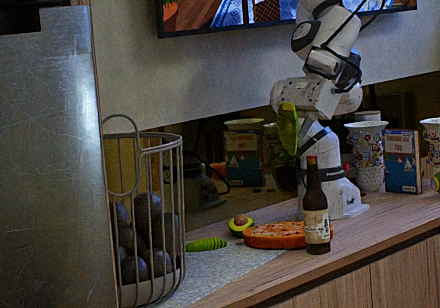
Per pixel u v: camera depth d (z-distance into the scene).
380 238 2.914
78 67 1.922
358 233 2.996
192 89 3.125
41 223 1.857
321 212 2.771
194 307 2.394
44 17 1.858
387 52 3.935
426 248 3.075
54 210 1.880
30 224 1.838
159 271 2.404
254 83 3.344
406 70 4.039
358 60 2.855
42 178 1.858
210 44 3.183
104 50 2.856
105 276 1.980
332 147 3.201
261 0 3.254
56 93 1.881
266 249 2.875
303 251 2.837
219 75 3.216
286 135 2.704
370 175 3.613
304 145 3.204
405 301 2.990
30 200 1.838
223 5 3.119
